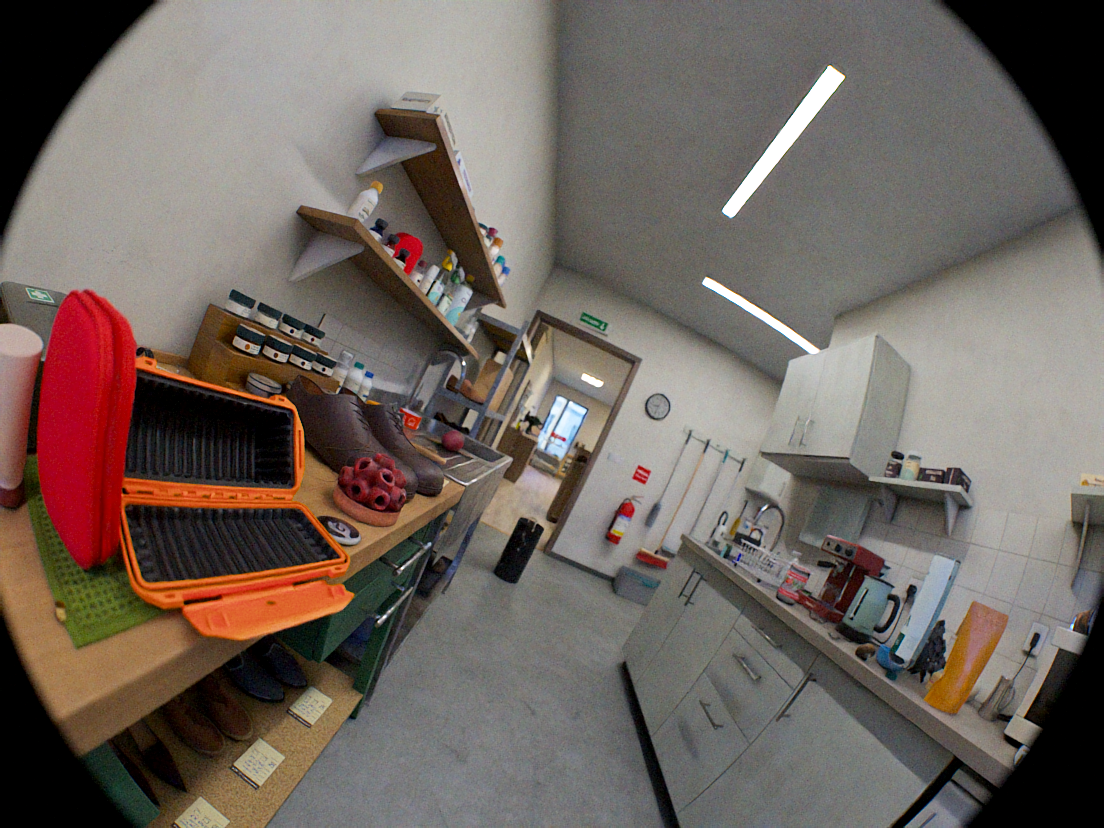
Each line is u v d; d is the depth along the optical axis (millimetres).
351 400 545
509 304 2730
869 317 1582
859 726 397
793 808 362
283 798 295
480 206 1437
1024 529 334
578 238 2867
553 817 661
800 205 1343
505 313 2750
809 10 343
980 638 244
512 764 868
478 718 1049
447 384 2111
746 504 3391
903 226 960
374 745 709
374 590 549
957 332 847
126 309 281
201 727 290
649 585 3094
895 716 324
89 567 69
